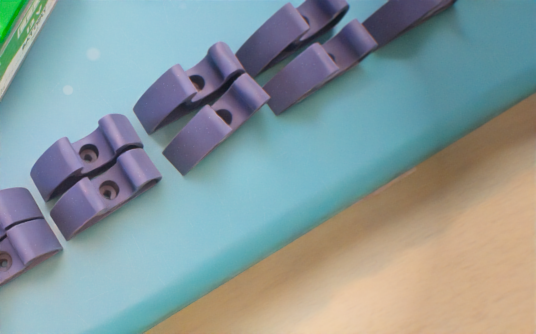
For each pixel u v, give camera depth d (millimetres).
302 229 422
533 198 339
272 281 589
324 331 323
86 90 431
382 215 592
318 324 343
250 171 420
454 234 362
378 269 387
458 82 438
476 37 446
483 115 441
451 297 262
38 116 426
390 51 443
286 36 394
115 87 432
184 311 763
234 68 380
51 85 431
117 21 443
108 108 429
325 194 420
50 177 381
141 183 363
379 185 437
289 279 544
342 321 321
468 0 453
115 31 442
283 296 483
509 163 477
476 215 376
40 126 425
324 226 781
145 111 410
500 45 445
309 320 363
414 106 433
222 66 383
